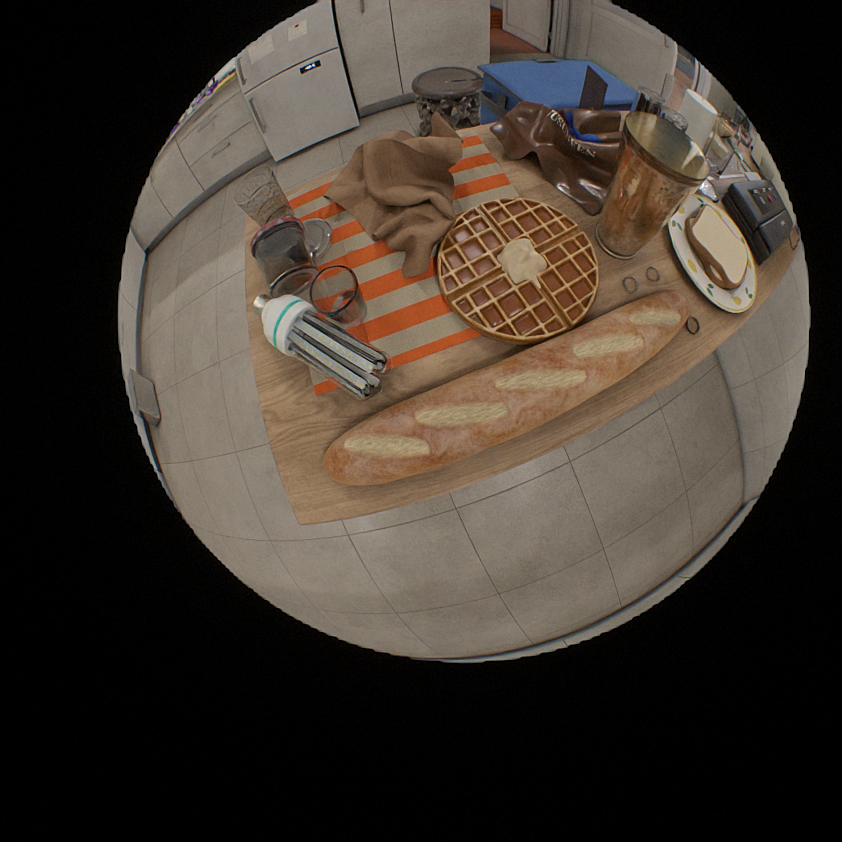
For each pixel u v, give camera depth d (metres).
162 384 1.221
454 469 0.297
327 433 0.309
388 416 0.273
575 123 0.382
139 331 1.328
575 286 0.348
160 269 1.526
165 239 1.633
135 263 1.256
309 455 0.300
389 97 1.737
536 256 0.341
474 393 0.272
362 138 1.767
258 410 1.202
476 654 0.712
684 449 1.096
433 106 1.361
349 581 0.929
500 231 0.371
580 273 0.349
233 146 1.450
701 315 0.345
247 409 1.202
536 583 0.930
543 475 1.109
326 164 1.697
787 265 0.378
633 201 0.273
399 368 0.334
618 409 0.312
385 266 0.375
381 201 0.358
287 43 0.915
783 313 0.703
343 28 1.076
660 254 0.377
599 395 0.318
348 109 1.610
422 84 1.321
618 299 0.355
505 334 0.325
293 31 0.838
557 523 1.033
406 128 1.781
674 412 1.161
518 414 0.267
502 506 1.071
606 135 0.374
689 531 0.926
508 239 0.364
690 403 1.168
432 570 0.971
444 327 0.347
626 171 0.255
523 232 0.367
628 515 1.017
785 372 0.703
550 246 0.367
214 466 1.085
